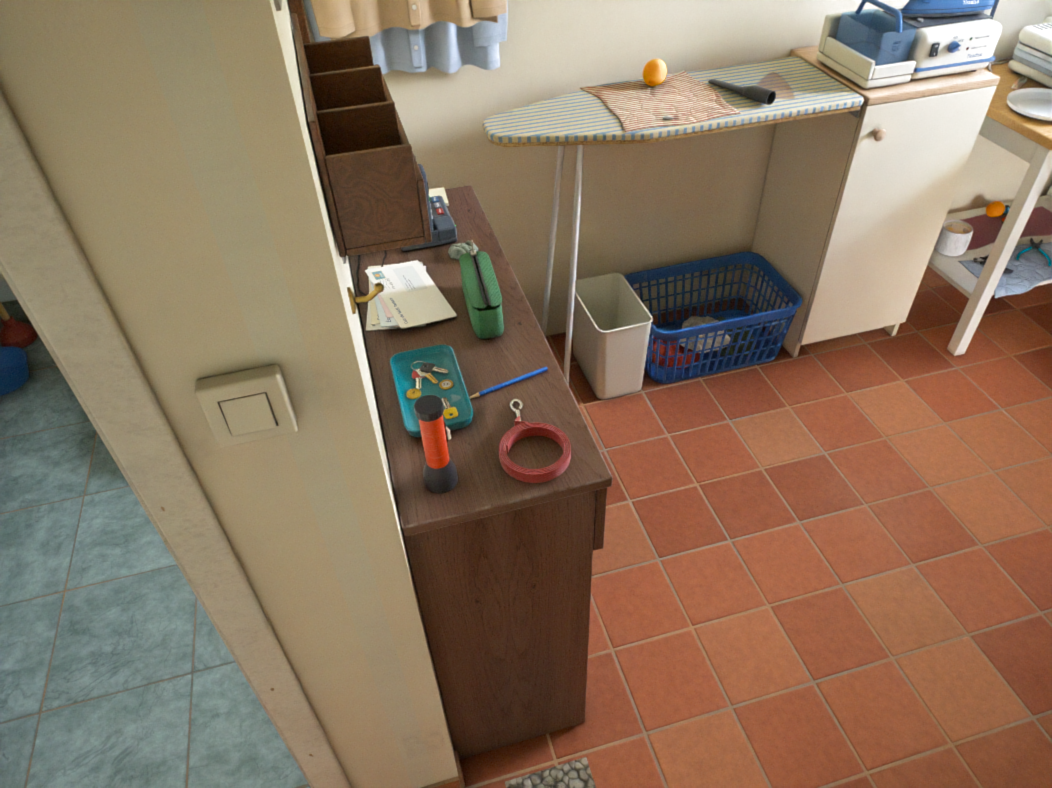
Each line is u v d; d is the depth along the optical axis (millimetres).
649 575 1935
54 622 1890
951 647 1765
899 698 1681
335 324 736
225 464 815
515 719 1558
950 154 2123
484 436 1177
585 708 1617
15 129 542
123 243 627
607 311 2529
